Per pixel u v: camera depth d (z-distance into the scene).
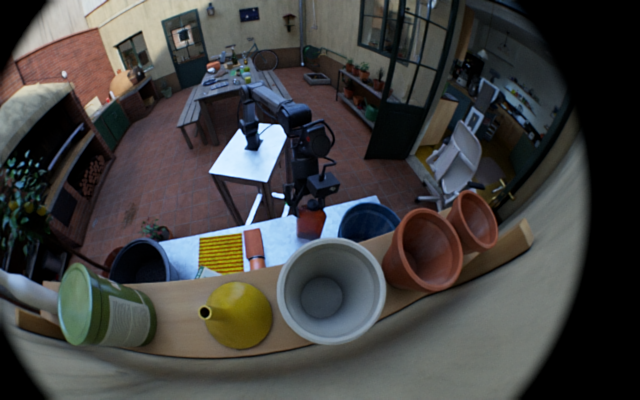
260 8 2.862
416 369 0.093
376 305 0.135
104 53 2.201
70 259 1.406
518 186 0.612
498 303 0.089
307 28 3.419
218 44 3.442
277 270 0.241
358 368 0.157
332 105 2.884
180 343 0.180
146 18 2.128
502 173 1.883
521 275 0.084
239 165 0.893
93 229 1.696
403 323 0.274
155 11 2.085
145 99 3.757
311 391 0.130
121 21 1.825
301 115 0.422
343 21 2.084
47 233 0.439
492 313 0.084
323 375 0.170
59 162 1.514
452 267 0.148
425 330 0.175
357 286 0.179
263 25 3.276
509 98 1.834
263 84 0.575
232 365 0.298
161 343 0.176
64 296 0.094
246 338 0.172
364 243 0.254
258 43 3.678
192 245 0.673
